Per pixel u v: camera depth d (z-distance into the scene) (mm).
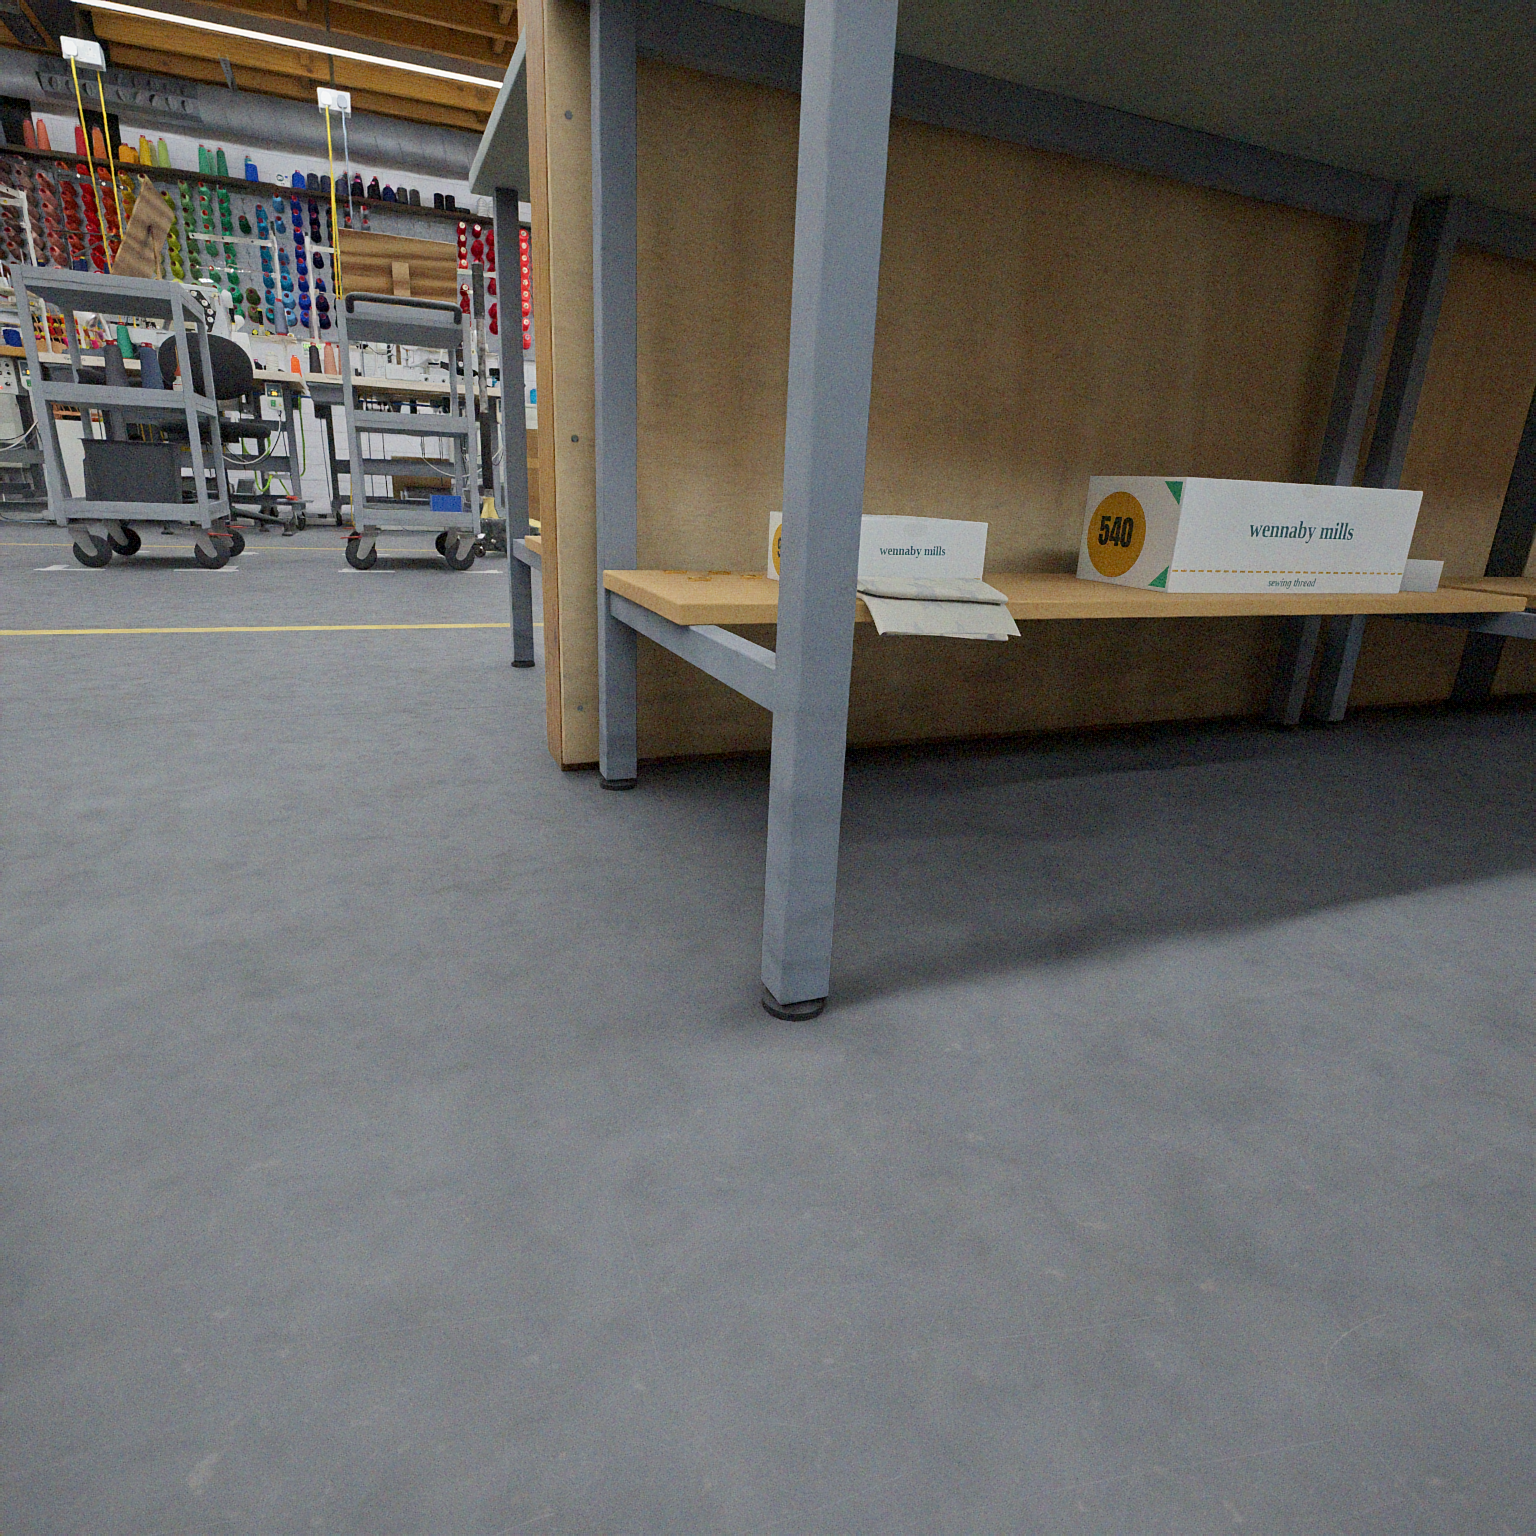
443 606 2393
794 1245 434
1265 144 1139
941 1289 414
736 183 983
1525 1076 594
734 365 1038
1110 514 1086
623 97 855
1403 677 1669
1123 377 1246
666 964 680
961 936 745
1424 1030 641
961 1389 368
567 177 919
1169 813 1064
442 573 3143
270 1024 585
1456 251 1416
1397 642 1634
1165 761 1277
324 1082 533
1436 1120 546
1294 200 1194
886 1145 504
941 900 809
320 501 6520
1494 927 808
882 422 1128
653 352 1000
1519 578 1552
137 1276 402
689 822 965
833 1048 588
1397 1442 356
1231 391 1325
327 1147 483
